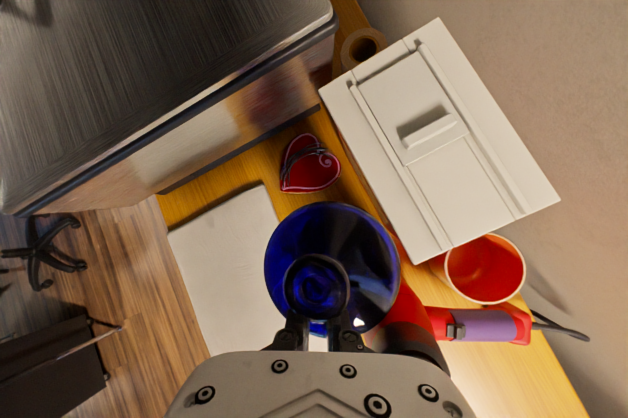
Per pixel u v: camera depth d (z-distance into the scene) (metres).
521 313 0.287
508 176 0.180
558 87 0.211
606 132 0.193
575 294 0.308
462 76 0.196
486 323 0.272
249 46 0.195
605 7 0.160
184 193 0.445
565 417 0.313
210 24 0.203
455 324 0.265
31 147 0.239
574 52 0.188
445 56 0.199
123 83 0.219
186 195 0.444
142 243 1.521
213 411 0.075
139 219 1.534
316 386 0.082
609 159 0.199
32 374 1.196
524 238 0.354
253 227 0.403
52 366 1.272
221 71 0.199
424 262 0.356
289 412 0.074
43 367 1.241
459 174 0.193
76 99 0.230
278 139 0.413
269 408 0.075
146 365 1.472
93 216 1.610
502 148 0.188
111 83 0.222
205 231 0.420
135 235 1.535
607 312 0.273
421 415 0.073
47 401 1.202
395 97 0.202
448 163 0.195
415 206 0.199
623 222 0.212
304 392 0.080
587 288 0.285
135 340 1.497
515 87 0.252
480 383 0.334
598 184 0.217
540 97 0.231
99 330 1.556
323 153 0.385
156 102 0.211
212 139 0.287
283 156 0.403
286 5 0.190
